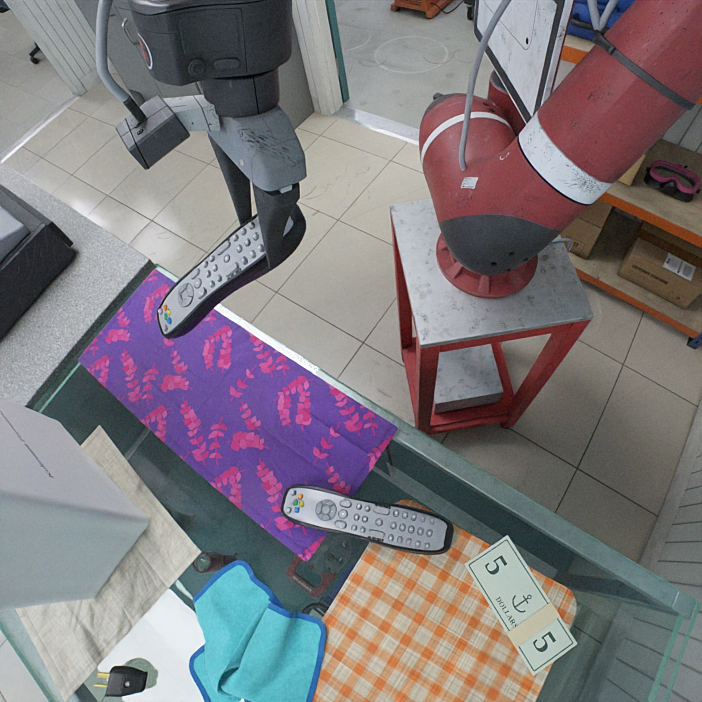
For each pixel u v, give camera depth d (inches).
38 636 20.87
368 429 23.88
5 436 18.09
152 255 81.92
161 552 22.24
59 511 16.47
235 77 11.06
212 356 27.06
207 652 19.28
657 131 12.83
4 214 29.00
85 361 28.23
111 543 20.70
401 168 83.14
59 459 20.87
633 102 12.14
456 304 32.83
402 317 53.02
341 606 20.14
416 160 83.67
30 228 29.18
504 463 57.61
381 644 19.15
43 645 20.64
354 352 67.52
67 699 19.41
